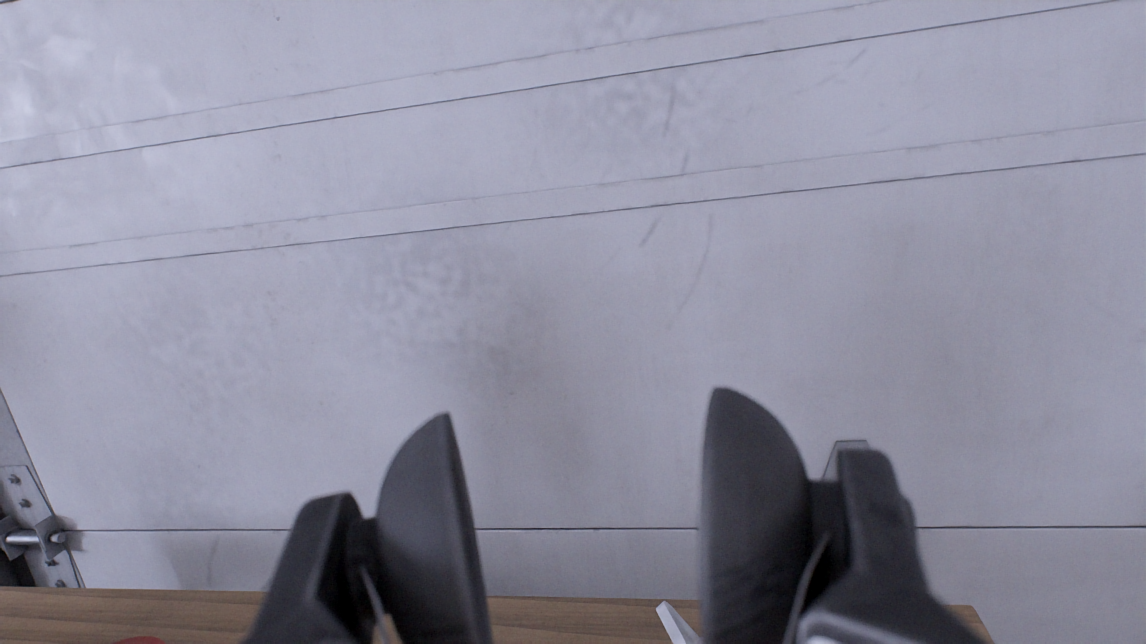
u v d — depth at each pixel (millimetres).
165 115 546
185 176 562
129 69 539
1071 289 466
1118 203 443
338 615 78
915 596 59
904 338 498
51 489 714
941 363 499
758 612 74
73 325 636
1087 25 414
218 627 466
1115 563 526
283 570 75
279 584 72
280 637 64
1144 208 442
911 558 64
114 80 544
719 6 447
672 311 524
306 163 538
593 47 470
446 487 79
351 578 85
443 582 75
